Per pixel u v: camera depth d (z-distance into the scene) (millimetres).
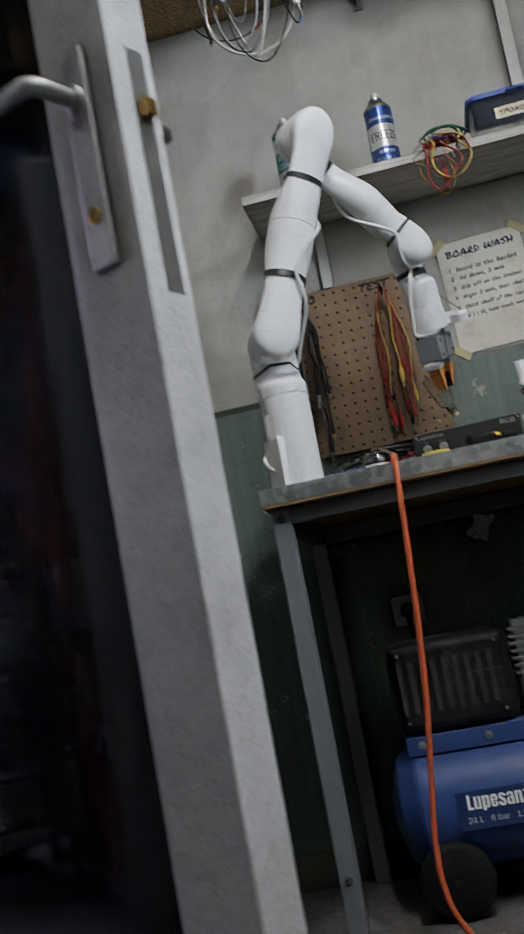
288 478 1931
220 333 2586
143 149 976
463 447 1858
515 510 2419
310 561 2493
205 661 907
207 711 907
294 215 1995
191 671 918
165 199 984
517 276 2466
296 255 1986
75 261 1015
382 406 2481
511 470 1874
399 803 2024
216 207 2618
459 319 2187
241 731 904
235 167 2619
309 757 2450
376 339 2460
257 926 875
